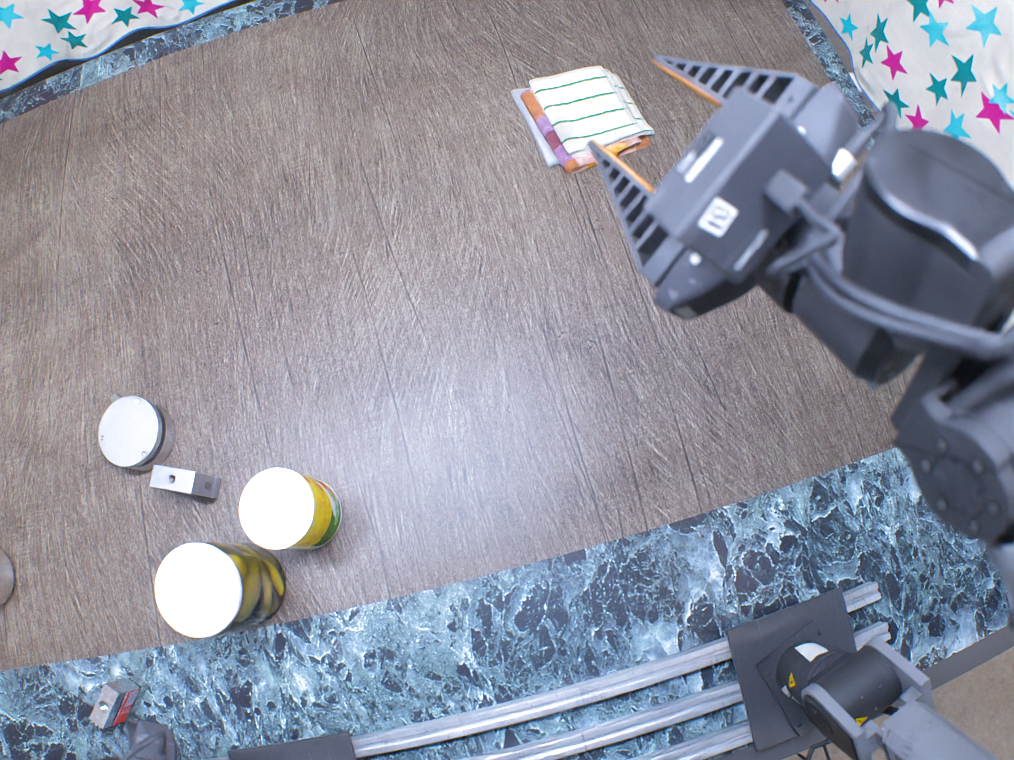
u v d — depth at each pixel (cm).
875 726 43.8
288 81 83.1
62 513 68.8
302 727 63.1
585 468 69.6
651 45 83.8
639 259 36.0
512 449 70.3
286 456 70.3
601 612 65.9
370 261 76.0
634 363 72.4
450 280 75.2
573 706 61.7
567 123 77.3
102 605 66.1
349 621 66.0
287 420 71.3
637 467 69.6
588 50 83.6
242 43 85.3
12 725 62.3
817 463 69.3
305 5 87.0
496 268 75.5
